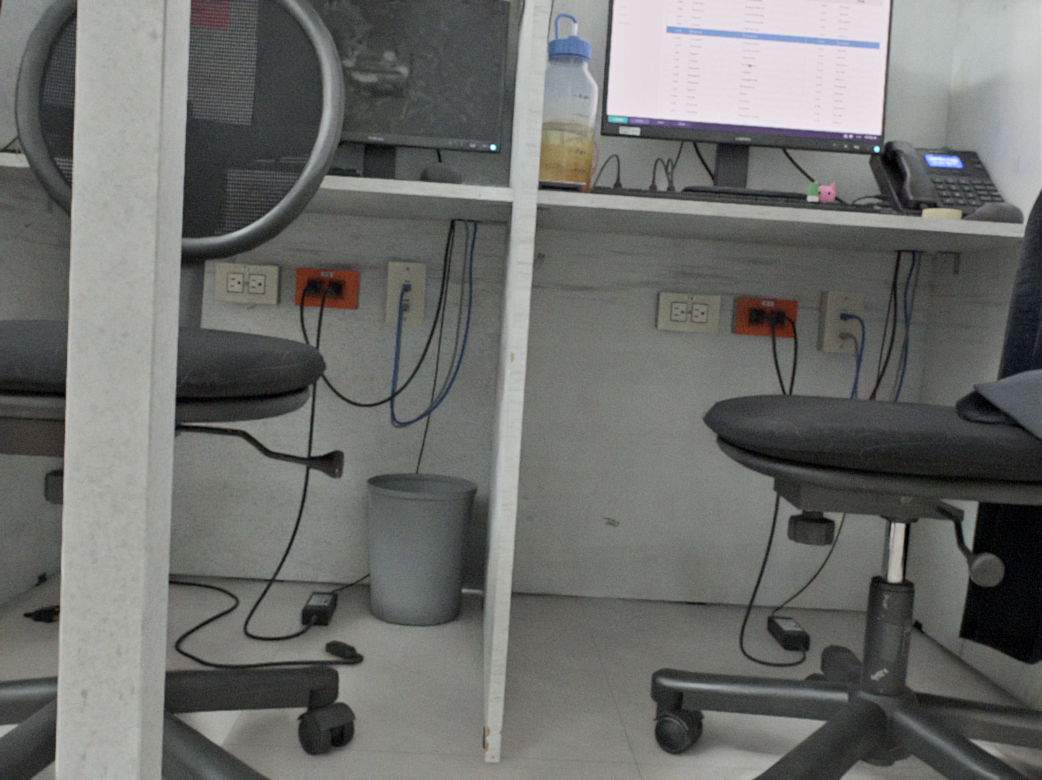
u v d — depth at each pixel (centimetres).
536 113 116.1
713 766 126.4
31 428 92.1
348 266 190.6
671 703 129.4
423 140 175.2
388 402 193.0
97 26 54.8
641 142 190.6
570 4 188.0
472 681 149.9
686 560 197.7
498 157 189.9
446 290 186.8
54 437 92.4
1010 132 168.5
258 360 90.6
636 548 197.1
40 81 126.6
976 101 181.0
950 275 186.9
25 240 169.4
